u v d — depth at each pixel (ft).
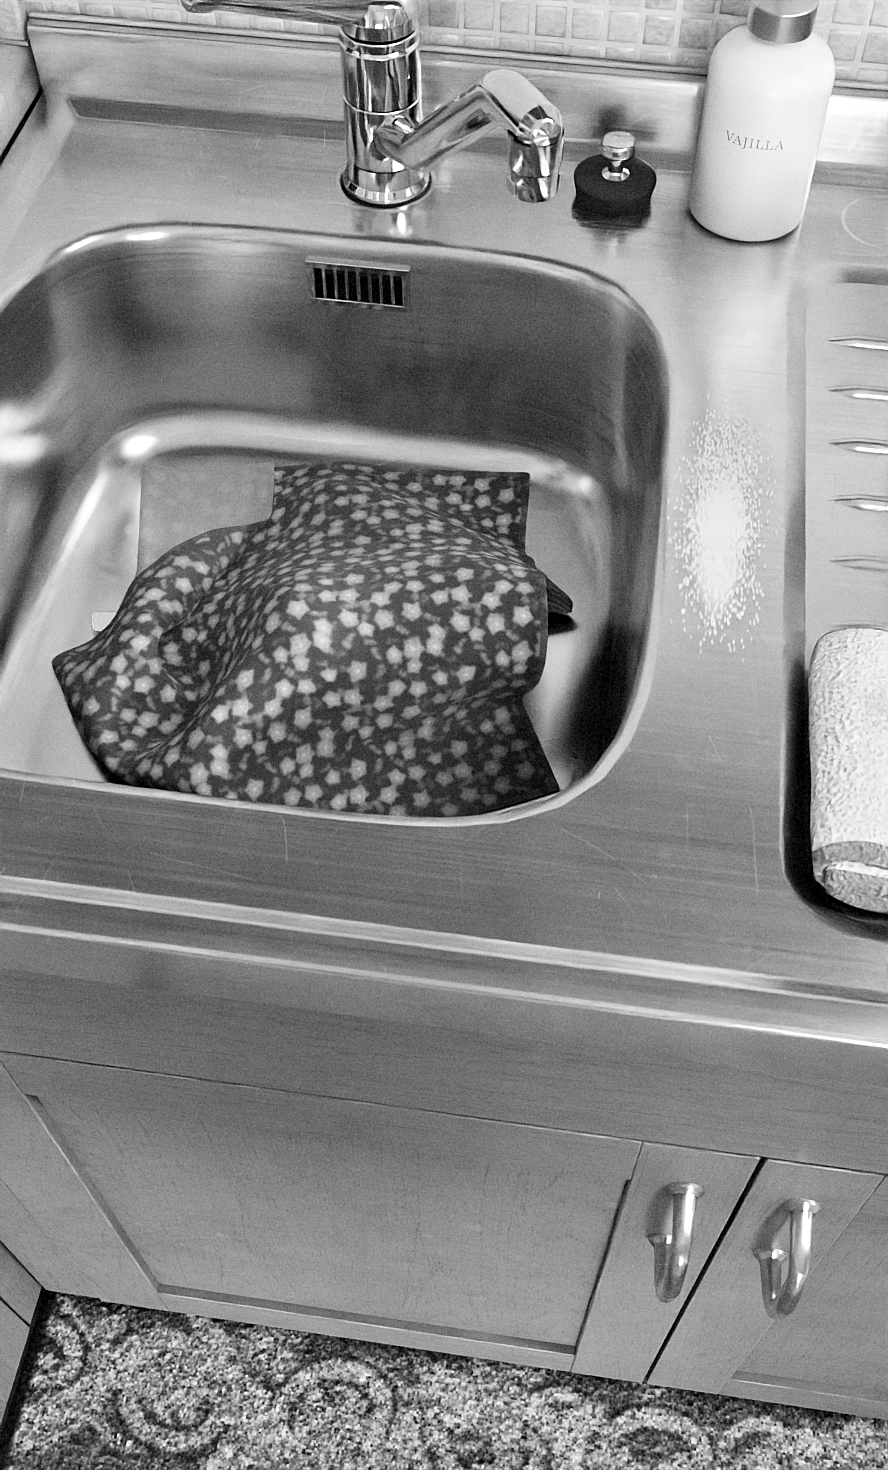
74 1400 4.127
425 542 2.826
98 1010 2.253
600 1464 4.054
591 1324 3.444
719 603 2.261
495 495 3.119
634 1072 2.158
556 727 2.758
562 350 2.908
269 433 3.186
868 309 2.724
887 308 2.727
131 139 3.000
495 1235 3.042
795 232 2.837
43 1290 4.337
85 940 1.877
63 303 2.847
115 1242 3.438
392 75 2.662
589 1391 4.157
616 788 2.052
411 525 2.884
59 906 1.899
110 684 2.694
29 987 2.216
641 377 2.757
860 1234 2.704
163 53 2.949
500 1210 2.894
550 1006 1.839
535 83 2.889
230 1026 2.231
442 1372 4.182
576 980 1.844
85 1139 2.893
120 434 3.135
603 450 3.007
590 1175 2.645
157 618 2.759
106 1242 3.450
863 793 1.978
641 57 2.863
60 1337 4.227
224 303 2.960
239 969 1.880
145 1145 2.871
